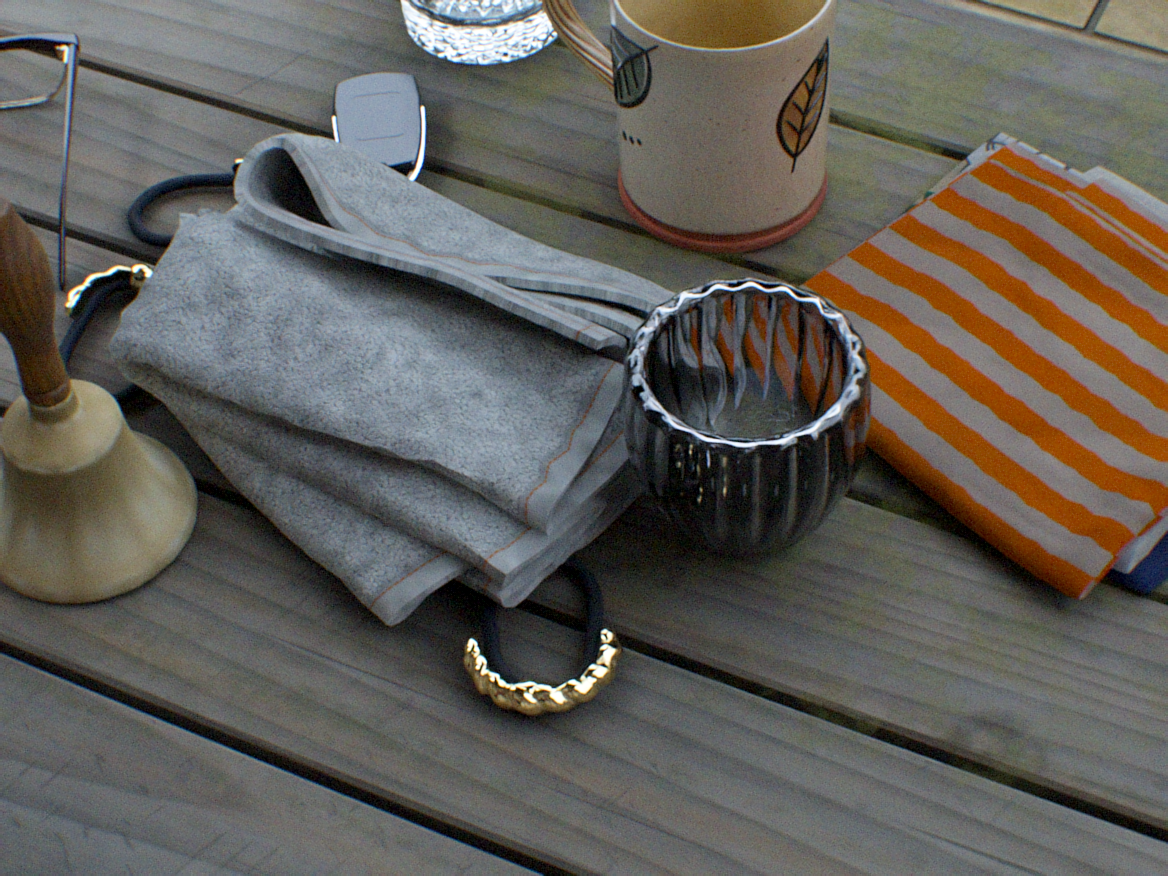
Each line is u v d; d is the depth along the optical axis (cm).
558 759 82.9
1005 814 80.7
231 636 86.8
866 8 108.2
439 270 89.4
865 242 97.6
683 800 81.6
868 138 102.7
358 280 92.3
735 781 82.0
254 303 90.2
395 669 85.6
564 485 85.4
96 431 85.8
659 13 98.2
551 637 86.3
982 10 223.1
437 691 84.9
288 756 83.5
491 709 84.3
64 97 106.6
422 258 90.5
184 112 105.6
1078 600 86.4
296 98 105.9
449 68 106.8
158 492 88.9
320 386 88.1
